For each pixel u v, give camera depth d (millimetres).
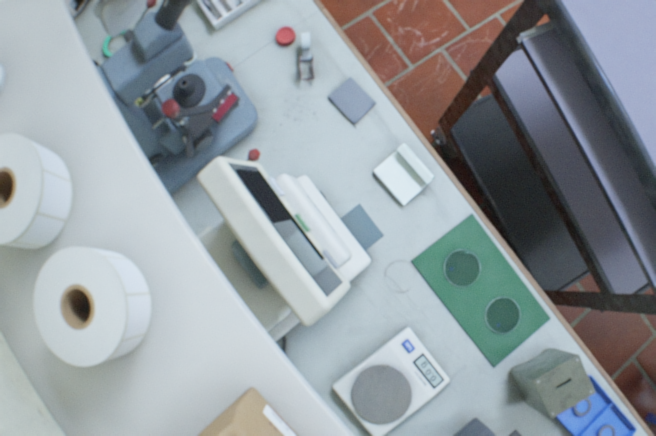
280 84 989
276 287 526
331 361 972
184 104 788
